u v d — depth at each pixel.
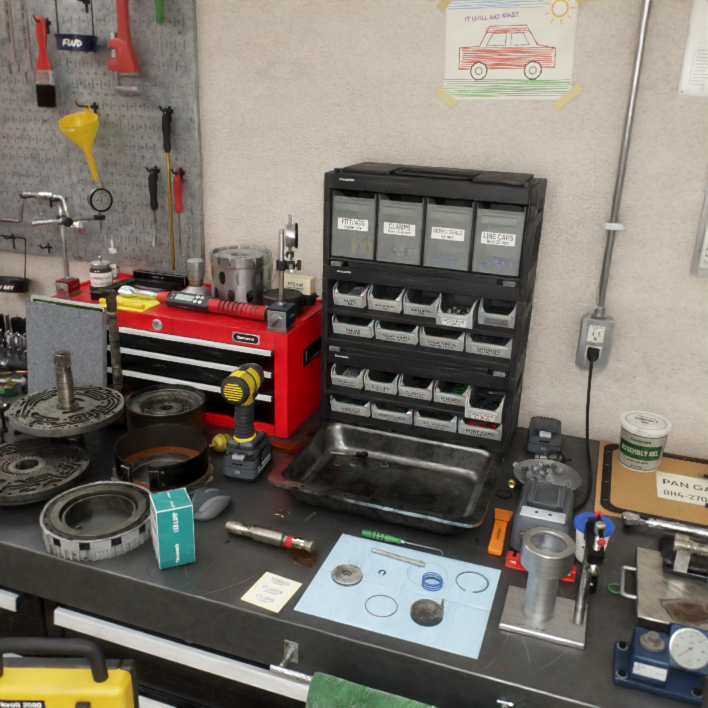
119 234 2.056
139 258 2.060
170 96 1.871
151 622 1.271
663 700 1.042
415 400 1.744
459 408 1.710
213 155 1.905
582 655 1.120
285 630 1.174
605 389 1.764
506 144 1.659
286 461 1.526
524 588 1.265
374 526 1.425
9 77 2.010
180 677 1.360
